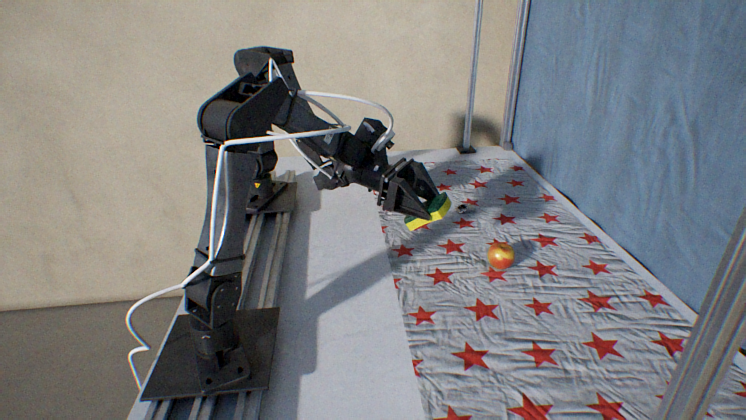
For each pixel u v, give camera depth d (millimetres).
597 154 1140
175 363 718
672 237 903
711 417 654
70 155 1736
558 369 736
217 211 661
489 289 928
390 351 779
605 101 1098
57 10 1505
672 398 339
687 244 863
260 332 777
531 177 1445
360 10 1603
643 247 998
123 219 1886
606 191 1123
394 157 1639
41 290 2005
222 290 670
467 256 1040
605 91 1099
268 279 927
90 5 1508
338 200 1324
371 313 869
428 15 1636
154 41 1579
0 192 1776
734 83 748
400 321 847
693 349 315
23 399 1596
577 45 1203
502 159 1594
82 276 1994
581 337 800
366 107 1772
